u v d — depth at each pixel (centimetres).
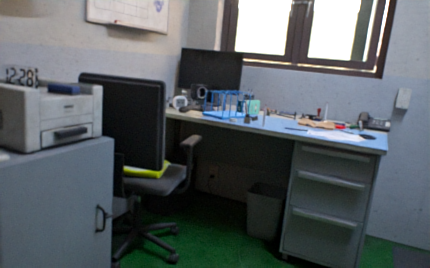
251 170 281.2
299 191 194.8
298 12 256.1
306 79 251.8
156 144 164.5
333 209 188.6
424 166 229.6
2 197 111.8
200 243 219.2
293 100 258.1
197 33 281.3
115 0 204.4
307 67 259.7
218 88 261.9
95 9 192.0
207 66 263.8
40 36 166.1
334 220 185.9
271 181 275.6
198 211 263.8
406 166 234.0
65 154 132.1
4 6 148.3
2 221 113.3
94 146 145.3
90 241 153.3
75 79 189.5
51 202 130.0
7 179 112.3
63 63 180.6
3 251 115.5
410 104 227.1
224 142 280.5
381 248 233.5
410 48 222.0
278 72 259.3
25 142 121.2
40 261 130.2
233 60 254.9
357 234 185.5
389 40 234.8
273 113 237.5
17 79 139.0
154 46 248.4
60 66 179.3
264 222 226.5
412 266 213.9
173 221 244.6
